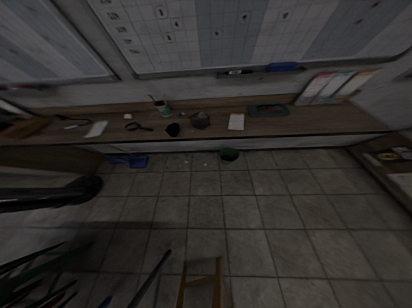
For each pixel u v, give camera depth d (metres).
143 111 0.691
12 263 0.828
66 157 1.195
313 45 0.384
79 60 0.419
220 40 0.368
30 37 0.354
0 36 0.351
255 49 0.393
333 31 0.350
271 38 0.364
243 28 0.341
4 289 0.609
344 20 0.327
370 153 1.200
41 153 1.021
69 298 0.803
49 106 0.665
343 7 0.303
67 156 1.203
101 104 0.649
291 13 0.312
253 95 0.606
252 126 0.550
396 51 0.405
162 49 0.389
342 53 0.409
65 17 0.314
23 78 0.484
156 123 0.612
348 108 0.586
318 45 0.384
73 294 0.831
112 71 0.461
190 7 0.299
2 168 0.917
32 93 0.574
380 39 0.371
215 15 0.314
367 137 1.162
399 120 0.862
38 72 0.460
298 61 0.433
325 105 0.613
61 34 0.348
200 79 0.512
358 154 1.299
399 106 0.707
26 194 0.809
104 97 0.605
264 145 1.347
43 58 0.411
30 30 0.338
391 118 0.835
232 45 0.381
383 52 0.407
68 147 1.216
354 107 0.588
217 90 0.572
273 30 0.346
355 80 0.504
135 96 0.602
